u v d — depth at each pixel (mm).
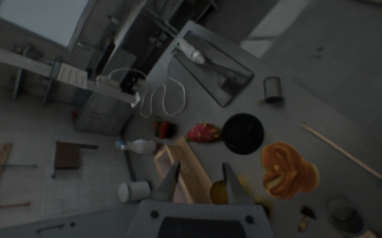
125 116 2414
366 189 259
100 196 1657
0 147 1289
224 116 540
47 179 1399
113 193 1797
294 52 1185
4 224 959
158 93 840
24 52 1457
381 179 243
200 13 1856
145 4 1470
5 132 1411
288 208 342
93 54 2062
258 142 416
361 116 813
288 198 336
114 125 2428
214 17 1953
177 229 78
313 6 1149
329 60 999
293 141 377
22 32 1511
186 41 733
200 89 646
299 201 331
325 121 339
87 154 1957
